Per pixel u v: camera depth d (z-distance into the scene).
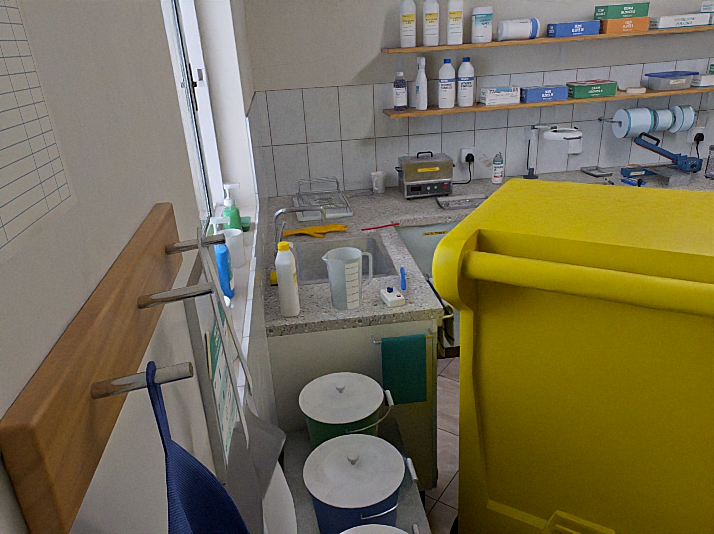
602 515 1.625
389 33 3.110
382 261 2.422
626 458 1.517
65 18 0.408
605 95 3.213
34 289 0.316
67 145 0.384
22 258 0.306
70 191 0.376
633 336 1.378
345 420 1.665
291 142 3.256
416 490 1.743
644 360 1.388
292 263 1.862
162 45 0.738
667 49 3.351
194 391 0.712
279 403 1.998
